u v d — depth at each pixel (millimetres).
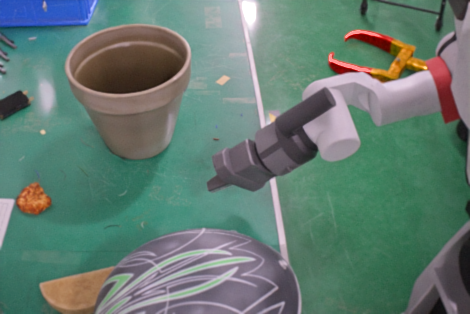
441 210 1874
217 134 1159
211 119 1200
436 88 786
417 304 758
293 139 814
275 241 920
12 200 1019
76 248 925
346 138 764
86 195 1031
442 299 692
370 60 2708
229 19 1546
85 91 957
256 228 947
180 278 582
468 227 690
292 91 2535
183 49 1070
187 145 1136
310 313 1586
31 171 1088
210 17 1560
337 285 1664
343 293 1635
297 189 2038
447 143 2170
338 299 1618
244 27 1506
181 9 1606
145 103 957
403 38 2864
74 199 1023
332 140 769
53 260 902
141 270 611
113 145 1078
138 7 1629
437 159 2098
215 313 551
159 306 564
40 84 1336
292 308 603
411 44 2812
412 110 795
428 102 788
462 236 696
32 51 1463
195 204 1003
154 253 630
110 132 1037
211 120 1197
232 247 622
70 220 979
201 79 1321
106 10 1626
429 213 1870
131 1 1663
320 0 3242
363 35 2818
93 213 993
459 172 2023
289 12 3135
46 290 819
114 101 946
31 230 959
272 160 837
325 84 828
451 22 2990
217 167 872
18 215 989
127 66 1168
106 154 1124
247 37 1464
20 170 1090
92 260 903
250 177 886
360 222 1877
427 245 1750
